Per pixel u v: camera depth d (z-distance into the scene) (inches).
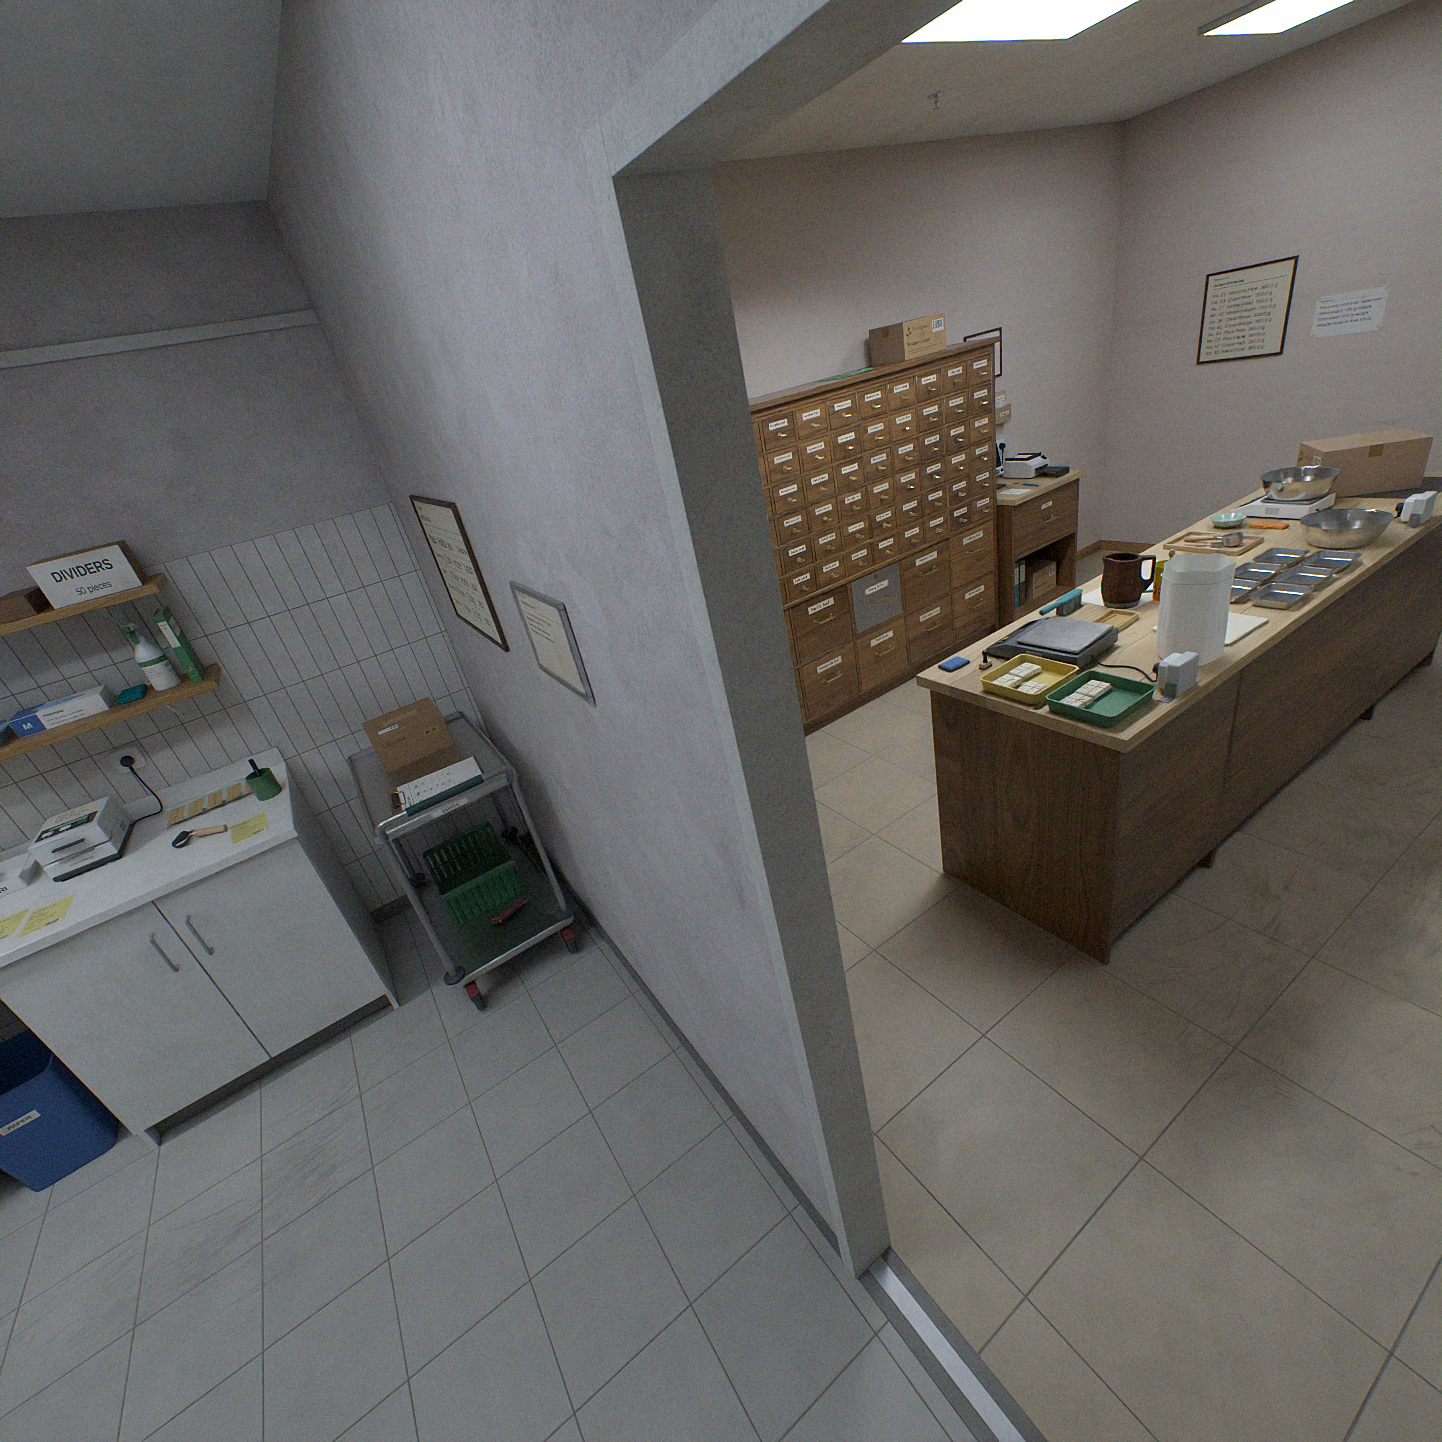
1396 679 118.19
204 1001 88.48
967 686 85.68
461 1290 69.01
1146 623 90.76
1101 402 192.83
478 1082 89.58
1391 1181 61.95
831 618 139.93
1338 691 103.85
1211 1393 52.88
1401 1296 55.56
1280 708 93.05
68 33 49.82
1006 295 161.99
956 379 141.84
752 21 18.38
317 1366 66.09
